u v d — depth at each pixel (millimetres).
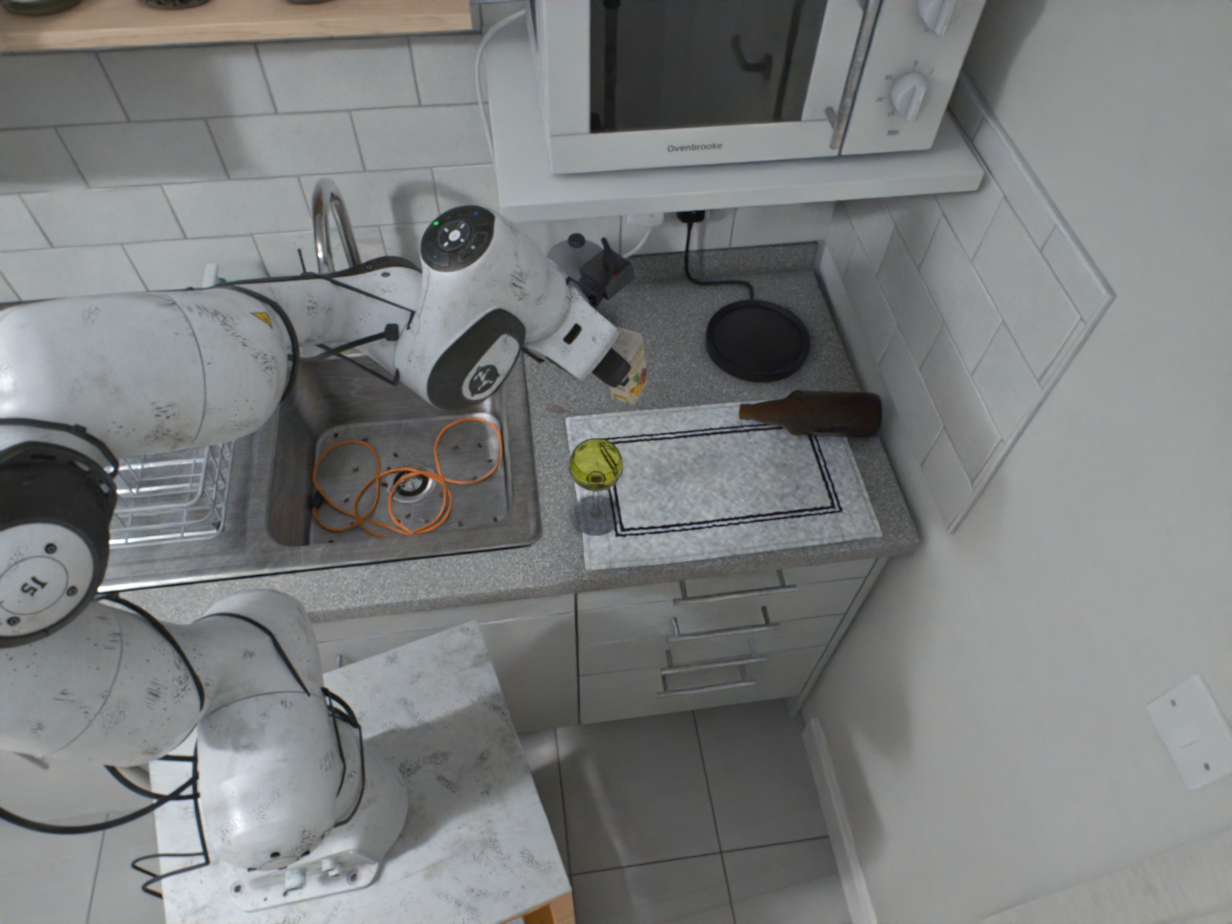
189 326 559
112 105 1174
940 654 1291
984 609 1149
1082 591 936
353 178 1320
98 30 944
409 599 1196
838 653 1745
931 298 1190
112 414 526
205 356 561
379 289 782
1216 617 753
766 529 1273
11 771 1556
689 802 1918
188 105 1189
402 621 1332
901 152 1015
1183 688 790
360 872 996
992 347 1048
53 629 493
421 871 1008
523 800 1057
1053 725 1017
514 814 1047
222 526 1229
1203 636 771
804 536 1268
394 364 776
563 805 1910
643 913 1787
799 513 1291
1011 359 1010
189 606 1180
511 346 774
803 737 2002
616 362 905
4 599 456
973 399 1104
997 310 1032
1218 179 704
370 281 784
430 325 739
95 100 1165
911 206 1218
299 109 1217
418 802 1052
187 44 1122
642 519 1277
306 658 779
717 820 1898
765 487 1317
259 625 747
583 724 2013
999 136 987
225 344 573
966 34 880
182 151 1243
